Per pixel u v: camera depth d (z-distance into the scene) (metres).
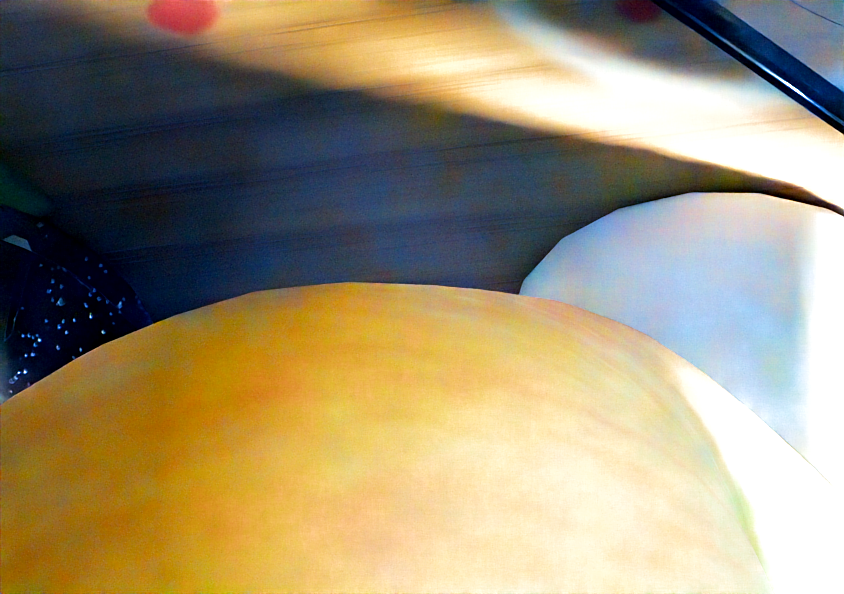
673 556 0.093
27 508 0.091
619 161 0.311
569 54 0.296
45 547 0.089
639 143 0.308
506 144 0.309
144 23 0.293
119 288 0.327
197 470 0.090
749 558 0.099
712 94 0.300
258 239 0.325
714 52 0.295
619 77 0.299
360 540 0.088
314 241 0.325
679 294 0.300
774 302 0.299
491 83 0.300
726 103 0.302
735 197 0.310
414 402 0.092
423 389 0.093
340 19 0.292
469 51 0.296
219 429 0.091
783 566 0.116
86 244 0.327
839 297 0.304
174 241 0.326
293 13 0.291
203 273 0.331
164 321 0.103
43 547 0.090
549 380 0.097
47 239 0.319
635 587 0.090
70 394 0.097
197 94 0.303
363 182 0.315
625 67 0.297
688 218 0.308
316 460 0.090
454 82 0.300
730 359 0.293
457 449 0.091
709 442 0.112
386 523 0.088
